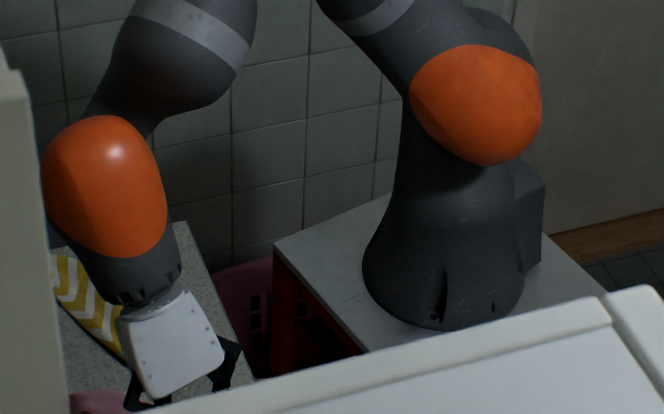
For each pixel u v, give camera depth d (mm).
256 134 2762
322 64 2705
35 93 2511
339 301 2080
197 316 1604
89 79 2533
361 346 2028
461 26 1747
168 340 1588
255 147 2783
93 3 2432
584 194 3396
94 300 2003
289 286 2207
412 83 1764
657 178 3455
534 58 3037
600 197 3425
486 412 714
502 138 1794
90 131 1496
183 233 2119
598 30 3051
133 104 1596
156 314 1566
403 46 1735
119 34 1562
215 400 710
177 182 2770
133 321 1573
